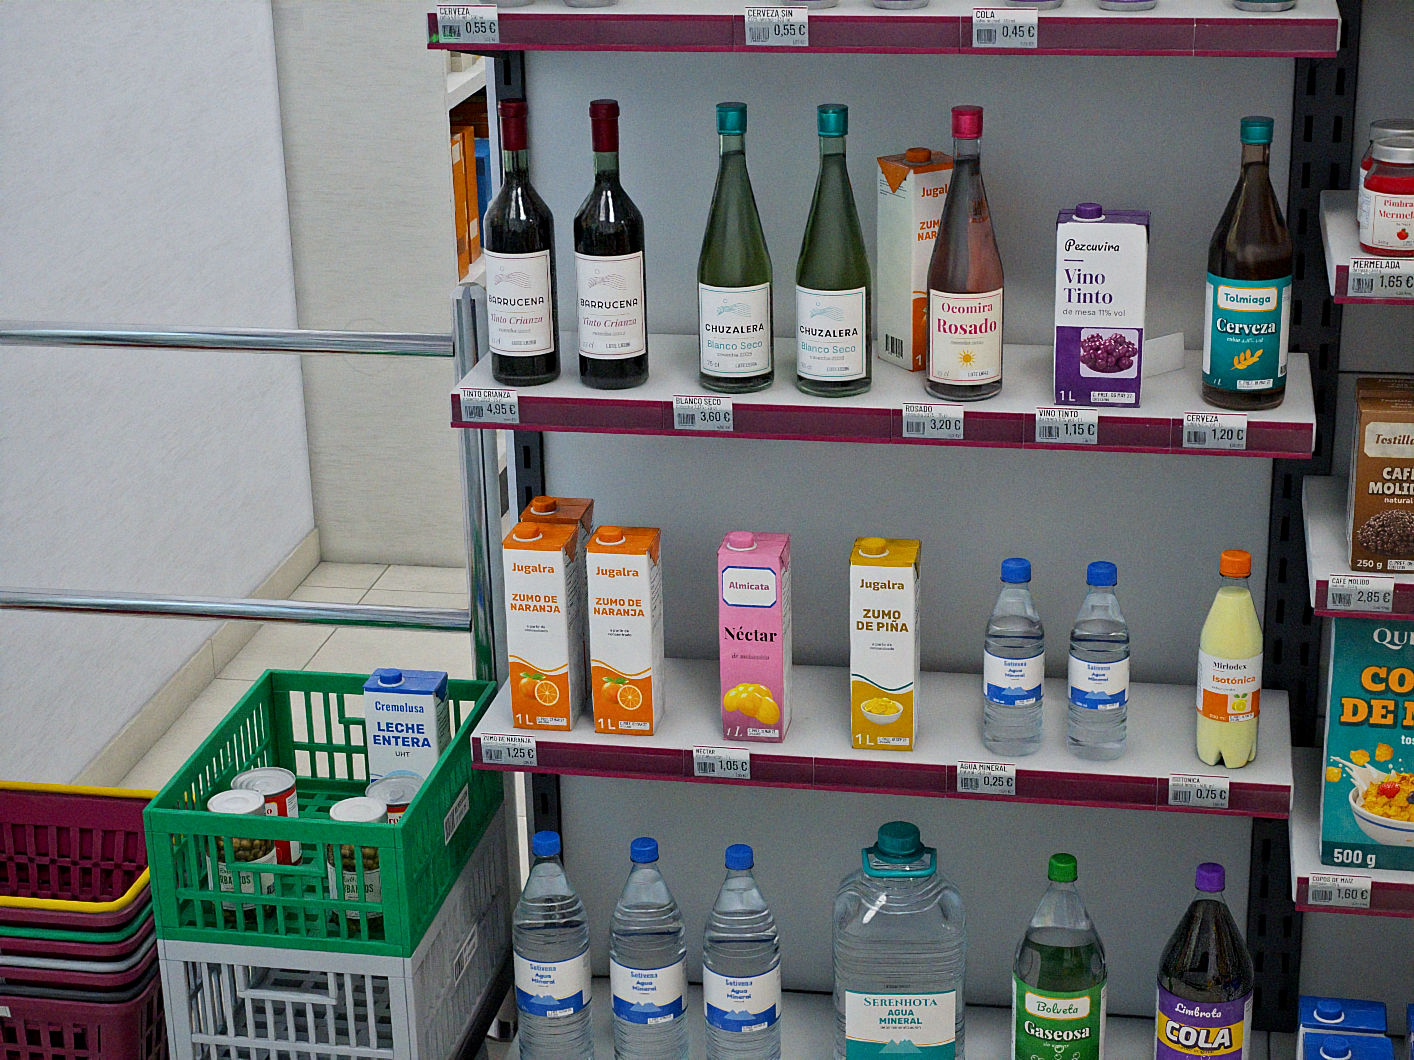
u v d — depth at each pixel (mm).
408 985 2840
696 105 2806
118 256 4051
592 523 2901
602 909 3183
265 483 4744
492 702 2921
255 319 4657
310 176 4770
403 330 4843
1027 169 2763
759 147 2809
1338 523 2664
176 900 2859
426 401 4886
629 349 2676
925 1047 2857
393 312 4834
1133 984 3084
